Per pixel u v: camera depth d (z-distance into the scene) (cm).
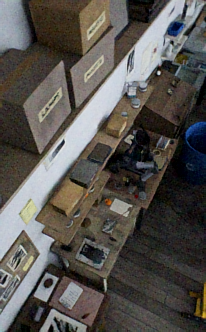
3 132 126.5
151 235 368.7
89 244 272.4
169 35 364.0
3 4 116.7
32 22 136.1
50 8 120.2
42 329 252.6
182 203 396.1
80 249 269.5
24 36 134.7
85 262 262.2
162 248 358.4
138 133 303.0
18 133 121.7
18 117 111.9
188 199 399.8
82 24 122.5
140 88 304.9
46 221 218.1
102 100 255.8
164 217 383.7
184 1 396.4
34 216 217.9
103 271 259.2
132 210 295.7
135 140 328.4
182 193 405.7
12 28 126.0
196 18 531.1
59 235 239.4
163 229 373.5
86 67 139.8
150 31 307.6
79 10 118.2
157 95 361.1
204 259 349.6
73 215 222.7
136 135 300.2
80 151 253.7
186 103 369.6
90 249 269.4
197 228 373.9
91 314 259.5
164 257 351.6
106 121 281.5
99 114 262.1
